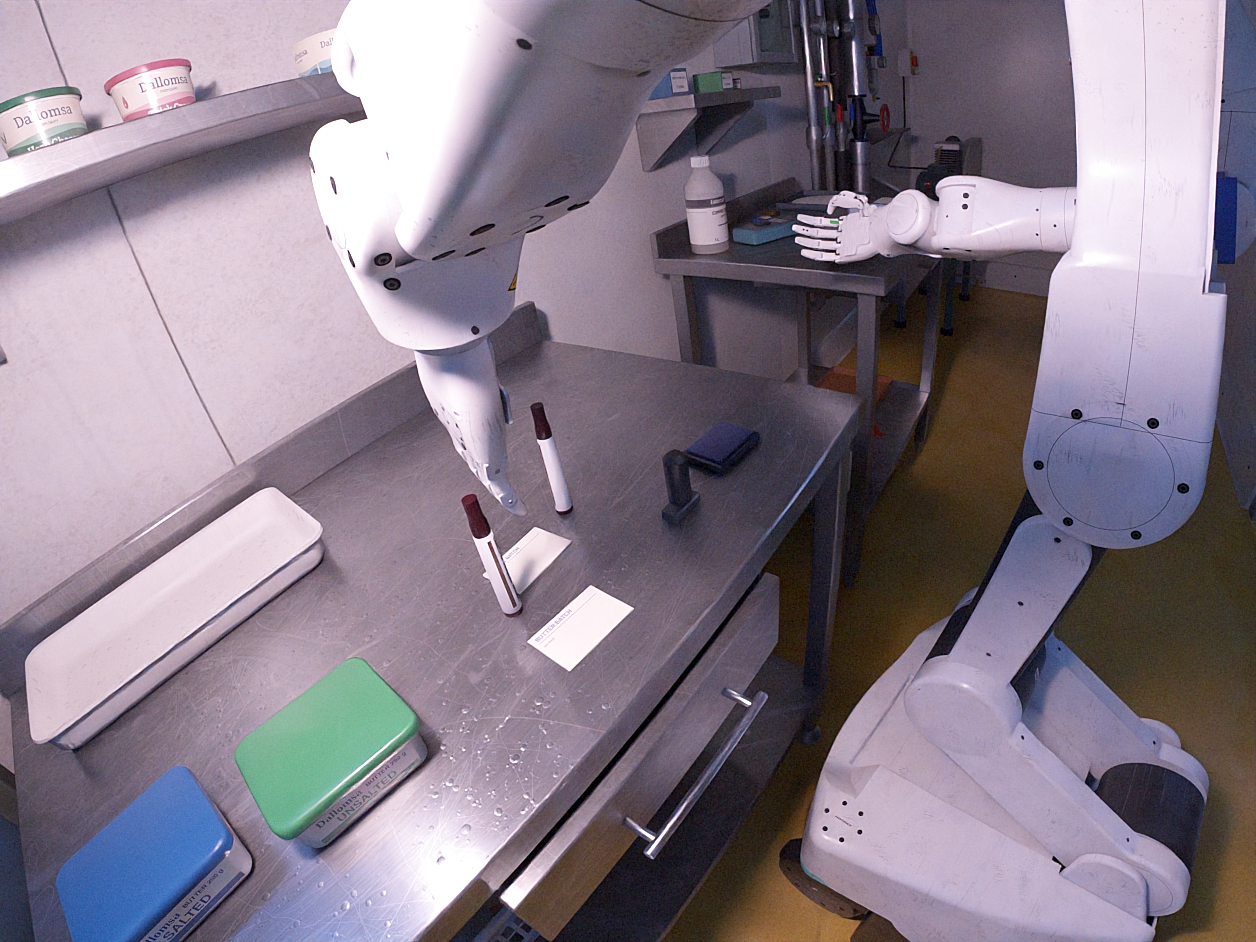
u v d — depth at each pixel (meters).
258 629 0.572
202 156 0.629
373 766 0.371
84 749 0.443
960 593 1.484
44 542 0.574
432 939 0.317
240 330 0.741
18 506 0.542
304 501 0.781
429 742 0.438
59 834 0.364
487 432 0.349
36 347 0.528
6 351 0.501
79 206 0.528
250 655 0.540
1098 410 0.383
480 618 0.550
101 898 0.276
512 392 0.958
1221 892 0.709
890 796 0.753
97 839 0.313
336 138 0.211
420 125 0.146
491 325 0.303
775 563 1.722
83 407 0.589
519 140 0.143
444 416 0.370
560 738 0.429
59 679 0.522
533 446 0.802
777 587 0.598
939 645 0.716
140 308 0.621
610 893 0.834
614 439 0.784
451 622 0.550
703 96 1.102
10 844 0.552
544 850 0.393
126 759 0.433
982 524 1.682
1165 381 0.334
